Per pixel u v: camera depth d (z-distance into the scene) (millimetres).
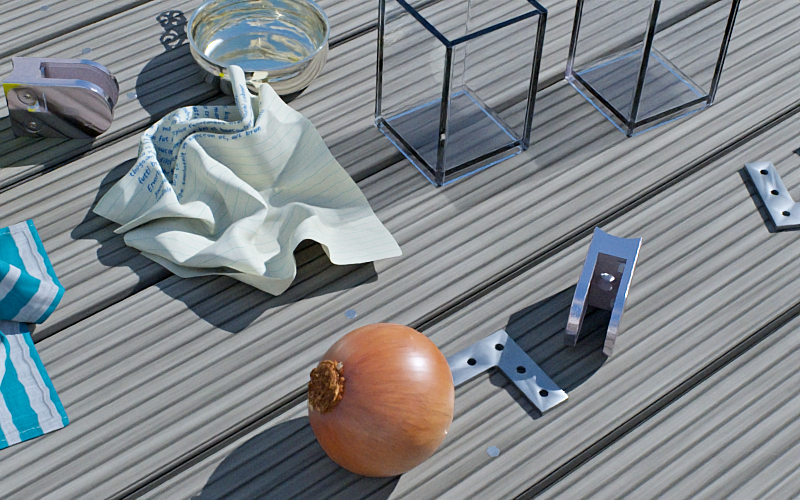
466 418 723
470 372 741
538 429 720
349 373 653
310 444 707
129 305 771
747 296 797
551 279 800
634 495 692
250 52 943
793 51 975
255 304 776
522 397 735
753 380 751
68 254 798
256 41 953
